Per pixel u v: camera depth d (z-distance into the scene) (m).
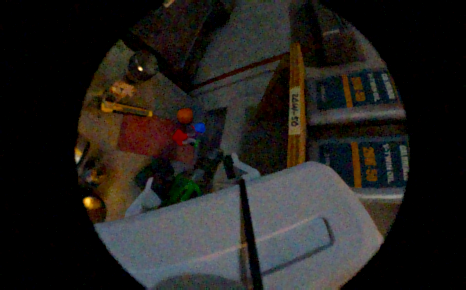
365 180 0.178
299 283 0.051
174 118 0.510
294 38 0.559
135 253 0.068
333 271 0.051
